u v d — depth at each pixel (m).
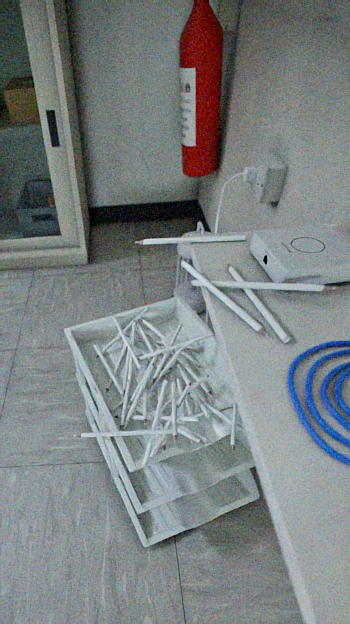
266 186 0.811
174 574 0.719
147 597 0.695
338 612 0.237
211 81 1.091
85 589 0.710
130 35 1.245
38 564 0.746
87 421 0.977
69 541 0.772
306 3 0.676
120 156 1.526
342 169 0.597
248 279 0.490
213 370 0.754
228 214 1.220
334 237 0.486
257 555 0.733
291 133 0.760
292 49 0.736
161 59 1.294
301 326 0.422
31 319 1.284
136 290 1.363
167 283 1.381
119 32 1.238
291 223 0.782
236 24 1.034
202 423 0.667
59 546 0.767
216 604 0.681
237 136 1.089
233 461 0.725
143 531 0.743
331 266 0.445
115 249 1.573
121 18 1.213
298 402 0.343
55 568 0.739
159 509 0.798
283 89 0.784
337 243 0.475
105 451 0.854
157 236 1.627
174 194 1.648
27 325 1.263
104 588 0.710
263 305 0.439
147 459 0.601
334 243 0.476
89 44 1.259
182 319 0.843
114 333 0.845
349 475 0.298
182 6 1.195
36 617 0.684
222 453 0.747
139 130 1.457
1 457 0.919
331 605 0.240
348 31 0.563
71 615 0.683
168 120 1.434
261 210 0.940
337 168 0.610
